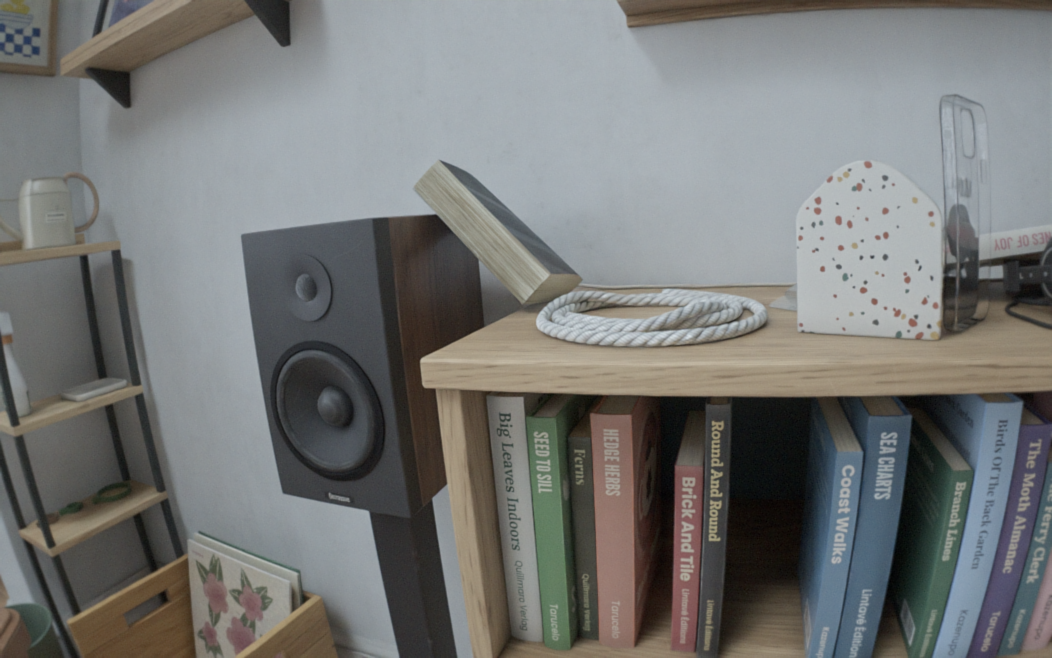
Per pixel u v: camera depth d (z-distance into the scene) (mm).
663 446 713
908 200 322
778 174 624
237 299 941
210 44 880
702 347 371
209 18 806
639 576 458
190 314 995
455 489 421
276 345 563
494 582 450
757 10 587
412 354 556
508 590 468
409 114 769
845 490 357
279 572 912
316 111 822
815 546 418
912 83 551
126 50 851
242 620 925
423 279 578
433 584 683
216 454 1037
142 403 1051
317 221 852
